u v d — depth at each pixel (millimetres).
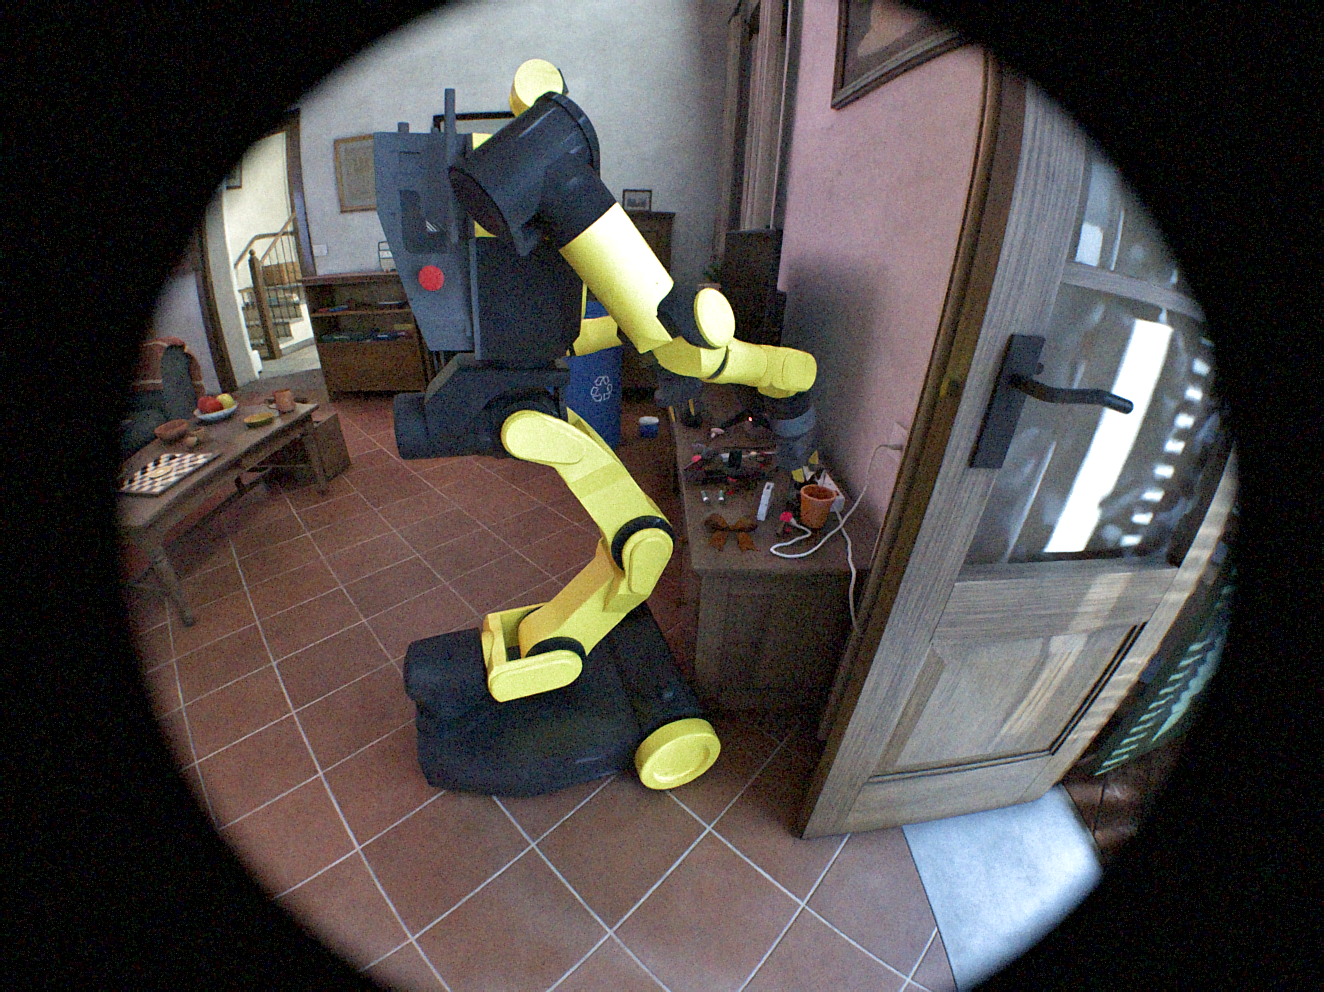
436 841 982
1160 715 1037
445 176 547
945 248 918
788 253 2030
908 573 646
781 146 2087
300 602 1613
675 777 1126
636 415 3446
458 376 733
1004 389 515
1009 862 960
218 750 1083
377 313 3251
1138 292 475
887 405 1188
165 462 1526
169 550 1572
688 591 1330
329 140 2914
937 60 850
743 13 2703
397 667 1404
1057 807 1066
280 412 2008
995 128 570
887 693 776
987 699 825
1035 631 737
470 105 2914
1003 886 913
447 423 761
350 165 3019
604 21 2701
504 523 2130
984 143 585
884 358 1200
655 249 3114
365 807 1028
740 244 1734
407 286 620
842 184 1422
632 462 2745
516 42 2730
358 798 1044
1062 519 738
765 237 1354
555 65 2829
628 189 3129
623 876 953
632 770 1170
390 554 1892
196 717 1152
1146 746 1113
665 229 3049
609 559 1099
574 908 891
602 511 963
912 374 1068
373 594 1679
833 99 1381
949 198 889
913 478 846
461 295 652
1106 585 702
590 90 2924
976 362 502
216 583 1658
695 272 3564
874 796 955
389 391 3778
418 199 582
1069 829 1010
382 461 2637
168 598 1553
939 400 562
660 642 1291
